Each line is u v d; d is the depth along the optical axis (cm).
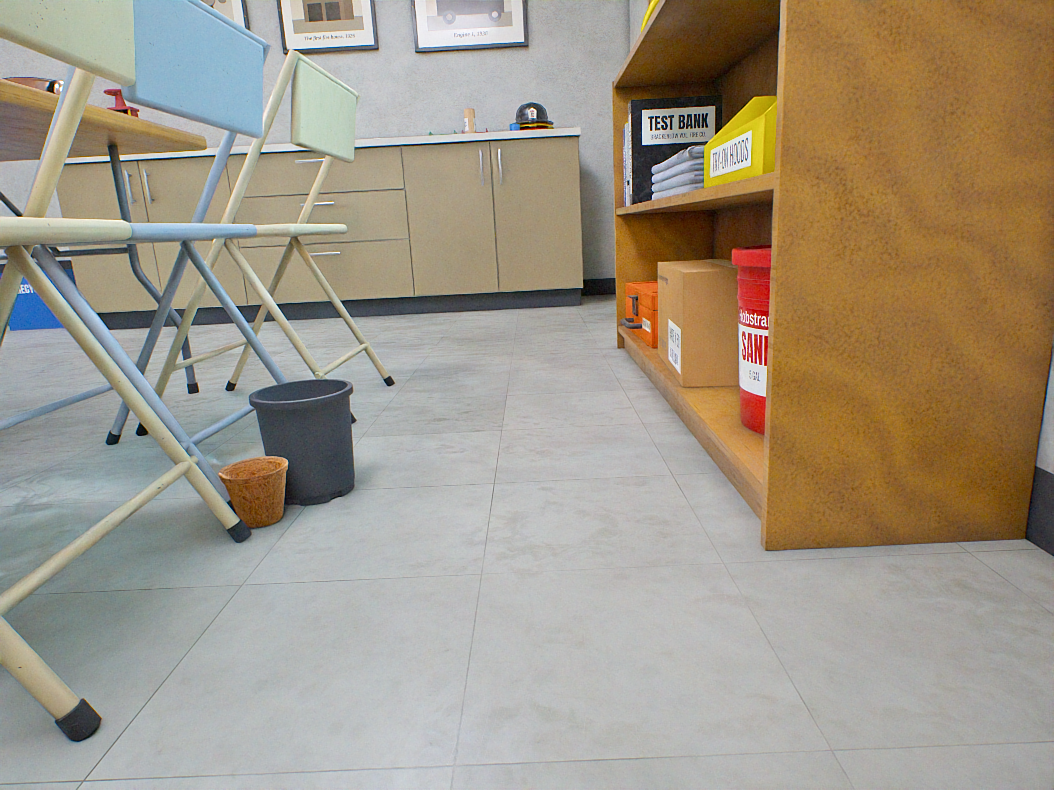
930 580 76.2
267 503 98.6
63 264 378.3
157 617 77.1
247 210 340.0
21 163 389.8
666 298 155.7
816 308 77.1
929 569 78.5
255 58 120.9
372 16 368.3
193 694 63.5
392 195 338.0
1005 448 81.2
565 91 379.3
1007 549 82.1
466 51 374.3
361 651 68.7
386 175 335.6
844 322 77.5
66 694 58.2
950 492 82.7
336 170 335.1
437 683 63.2
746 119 113.9
